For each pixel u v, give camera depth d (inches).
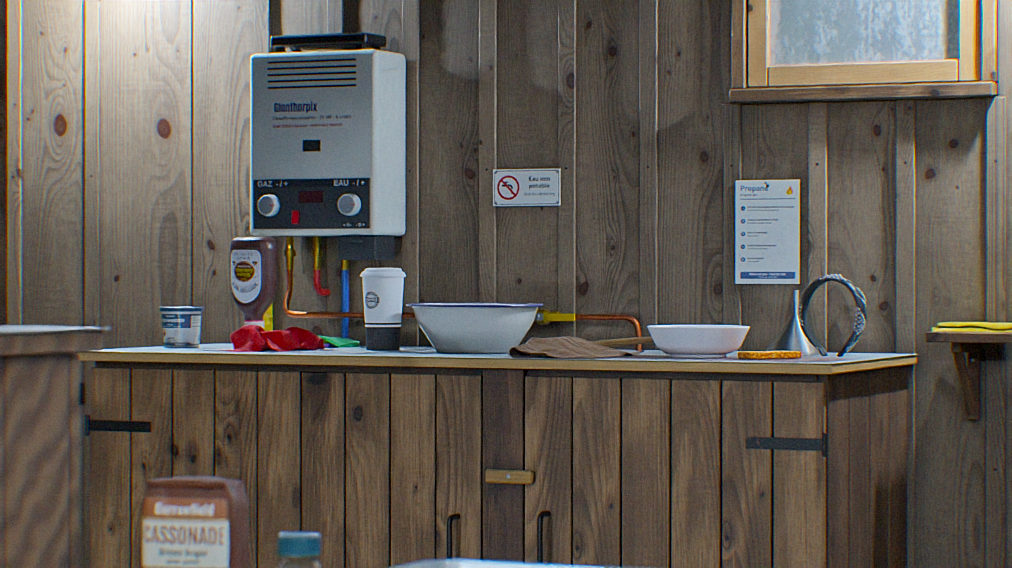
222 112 233.92
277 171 224.47
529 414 196.64
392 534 201.47
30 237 242.49
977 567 205.54
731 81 213.91
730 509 190.03
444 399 199.59
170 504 93.27
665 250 216.35
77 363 99.49
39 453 97.15
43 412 97.38
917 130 207.45
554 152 220.50
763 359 193.04
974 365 204.39
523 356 196.29
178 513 93.10
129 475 211.40
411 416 200.76
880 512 200.42
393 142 223.41
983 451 205.31
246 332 210.86
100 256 239.30
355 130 221.32
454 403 199.24
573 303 219.45
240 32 233.13
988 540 204.84
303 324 230.55
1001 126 204.33
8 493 95.34
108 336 238.97
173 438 209.63
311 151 223.09
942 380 206.66
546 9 220.77
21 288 242.75
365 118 220.92
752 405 189.31
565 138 219.71
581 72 219.45
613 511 193.84
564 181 219.76
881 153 208.69
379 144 220.98
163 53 236.45
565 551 195.45
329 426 203.73
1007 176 204.49
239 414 207.08
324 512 203.93
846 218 209.91
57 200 241.24
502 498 197.57
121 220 238.35
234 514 93.15
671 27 216.07
